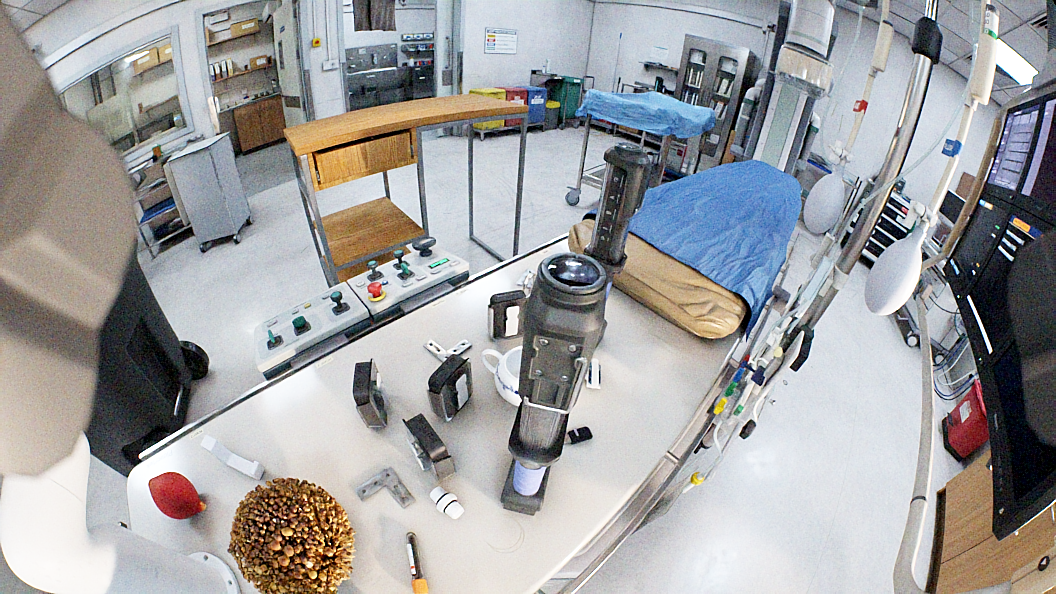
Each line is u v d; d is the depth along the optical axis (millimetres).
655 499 422
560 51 4587
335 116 1300
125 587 91
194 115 1979
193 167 1701
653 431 485
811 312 368
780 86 1708
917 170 2014
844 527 899
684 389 546
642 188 404
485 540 359
